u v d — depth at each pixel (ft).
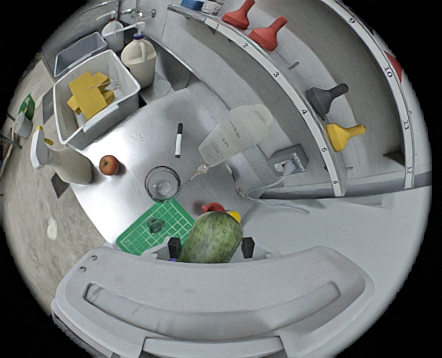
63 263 1.743
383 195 0.429
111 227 1.031
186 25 0.762
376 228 0.365
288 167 1.035
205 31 0.761
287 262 0.214
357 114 0.463
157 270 0.199
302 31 0.330
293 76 0.563
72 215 2.506
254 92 1.057
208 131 1.631
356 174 0.704
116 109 1.023
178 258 0.348
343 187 0.657
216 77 1.207
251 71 0.902
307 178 1.237
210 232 0.357
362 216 0.555
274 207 1.679
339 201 0.889
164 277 0.184
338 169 0.631
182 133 1.490
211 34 0.768
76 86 0.733
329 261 0.171
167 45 1.165
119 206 1.108
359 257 0.365
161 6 0.517
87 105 0.984
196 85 1.438
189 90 1.606
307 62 0.515
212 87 1.361
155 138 1.355
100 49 0.841
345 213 0.740
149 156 1.307
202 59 1.105
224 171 1.642
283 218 1.372
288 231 1.152
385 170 0.402
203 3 0.388
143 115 1.319
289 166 1.042
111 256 0.201
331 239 0.692
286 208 1.477
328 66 0.417
